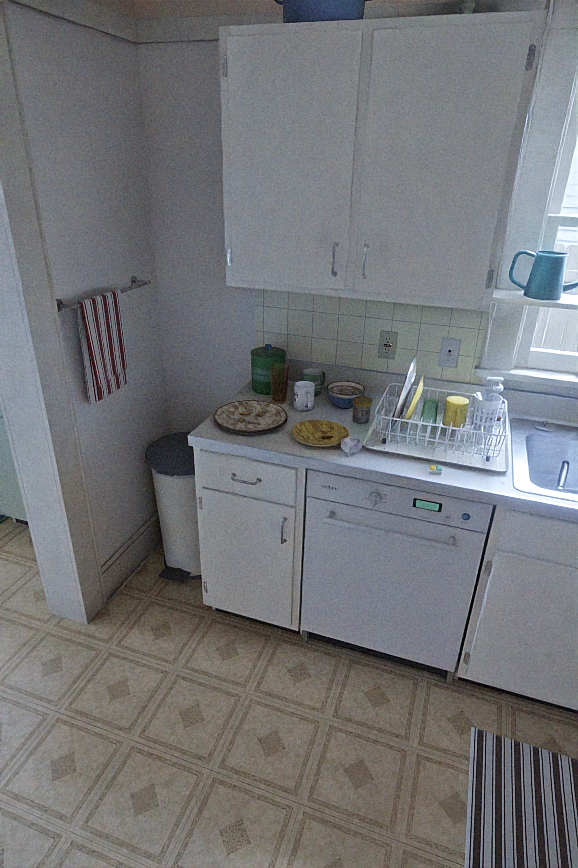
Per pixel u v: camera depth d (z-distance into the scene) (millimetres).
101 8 1793
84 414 2088
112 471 2327
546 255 1737
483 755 1829
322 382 2287
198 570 2562
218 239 2227
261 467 1880
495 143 1508
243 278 1919
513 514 1643
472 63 1450
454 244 1649
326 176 1687
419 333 2111
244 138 1720
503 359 2036
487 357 2052
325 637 2227
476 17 1416
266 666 2142
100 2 1809
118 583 2490
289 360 2327
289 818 1649
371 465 1741
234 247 1882
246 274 1909
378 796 1712
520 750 1847
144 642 2234
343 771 1780
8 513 2793
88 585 2267
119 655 2173
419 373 2178
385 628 2006
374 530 1768
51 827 1613
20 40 1545
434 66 1480
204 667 2131
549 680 1857
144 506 2630
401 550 1837
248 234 1846
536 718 1967
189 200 2198
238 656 2182
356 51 1524
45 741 1848
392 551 1851
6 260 1649
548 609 1742
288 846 1582
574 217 1825
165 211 2251
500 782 1752
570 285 1782
